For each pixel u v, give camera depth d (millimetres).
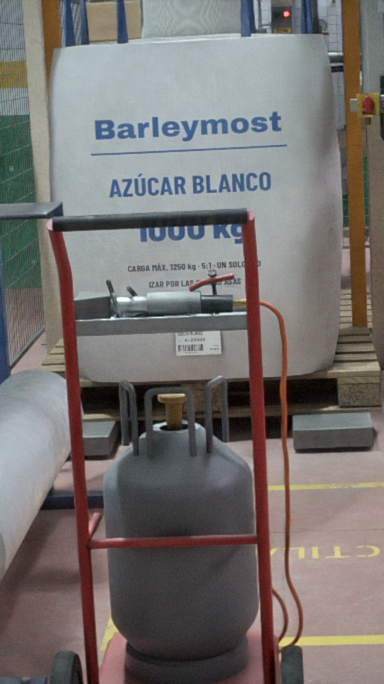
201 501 2868
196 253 4925
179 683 2957
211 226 4902
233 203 4884
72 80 4894
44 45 5835
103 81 4860
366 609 3545
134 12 7202
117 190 4901
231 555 2920
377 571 3795
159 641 2924
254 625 3483
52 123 5002
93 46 4867
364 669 3207
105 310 2836
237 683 2956
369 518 4220
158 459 2908
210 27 5106
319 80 4903
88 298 2819
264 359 5010
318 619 3499
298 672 2770
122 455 2995
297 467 4767
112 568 2977
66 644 3429
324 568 3837
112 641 3201
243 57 4826
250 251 2689
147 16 5176
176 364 5032
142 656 3001
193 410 2880
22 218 4285
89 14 7220
